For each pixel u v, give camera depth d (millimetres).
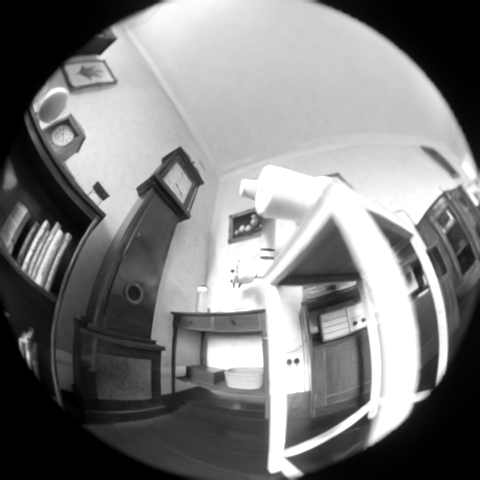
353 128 1887
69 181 241
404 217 943
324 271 400
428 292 268
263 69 1269
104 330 323
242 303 1283
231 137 2394
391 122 1317
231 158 2761
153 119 1160
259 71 1309
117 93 555
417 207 860
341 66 805
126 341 375
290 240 281
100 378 161
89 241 518
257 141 2463
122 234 599
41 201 189
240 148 2586
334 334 531
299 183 355
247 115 2038
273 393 191
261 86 1559
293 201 361
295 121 2063
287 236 1536
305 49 739
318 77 1206
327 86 1313
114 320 402
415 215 848
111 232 684
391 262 87
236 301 1318
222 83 1510
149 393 302
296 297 1125
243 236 1751
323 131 2130
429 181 793
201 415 338
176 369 741
